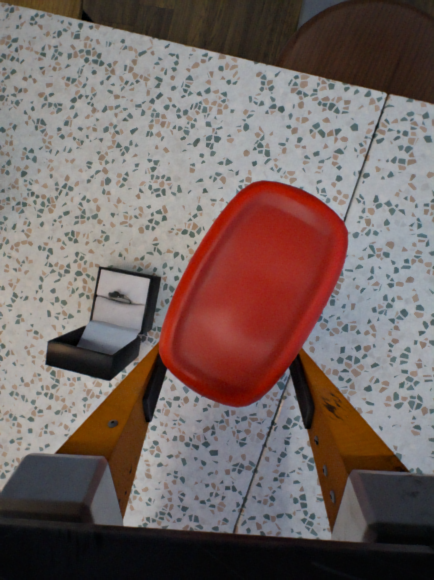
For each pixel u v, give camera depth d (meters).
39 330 0.283
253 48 1.166
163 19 1.216
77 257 0.278
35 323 0.284
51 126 0.282
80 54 0.277
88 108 0.276
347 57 0.494
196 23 1.198
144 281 0.245
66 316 0.279
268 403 0.254
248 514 0.256
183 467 0.264
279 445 0.252
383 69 0.486
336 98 0.246
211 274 0.095
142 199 0.269
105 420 0.081
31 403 0.284
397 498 0.057
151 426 0.268
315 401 0.091
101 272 0.250
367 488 0.059
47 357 0.201
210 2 1.190
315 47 0.499
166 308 0.266
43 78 0.283
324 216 0.089
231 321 0.094
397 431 0.239
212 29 1.189
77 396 0.278
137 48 0.270
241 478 0.257
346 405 0.086
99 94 0.275
